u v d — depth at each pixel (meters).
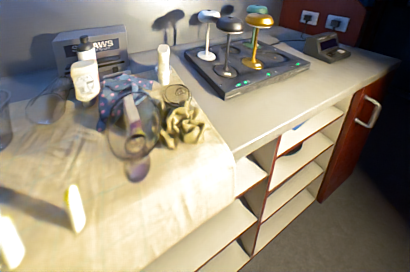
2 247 0.189
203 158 0.318
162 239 0.266
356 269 0.645
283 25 1.135
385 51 1.700
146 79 0.560
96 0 0.656
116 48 0.617
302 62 0.617
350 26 0.812
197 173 0.298
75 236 0.226
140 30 0.763
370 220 0.773
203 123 0.373
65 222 0.238
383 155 1.050
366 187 0.893
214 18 0.594
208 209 0.304
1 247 0.188
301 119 0.427
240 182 0.475
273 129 0.382
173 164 0.308
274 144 0.462
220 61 0.632
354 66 0.640
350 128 0.643
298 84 0.538
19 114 0.431
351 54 0.737
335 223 0.765
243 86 0.488
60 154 0.332
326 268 0.648
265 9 0.699
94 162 0.316
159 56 0.495
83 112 0.434
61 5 0.613
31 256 0.210
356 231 0.740
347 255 0.677
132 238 0.241
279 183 0.549
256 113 0.427
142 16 0.750
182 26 0.851
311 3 0.962
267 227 0.686
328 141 0.686
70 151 0.337
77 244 0.221
